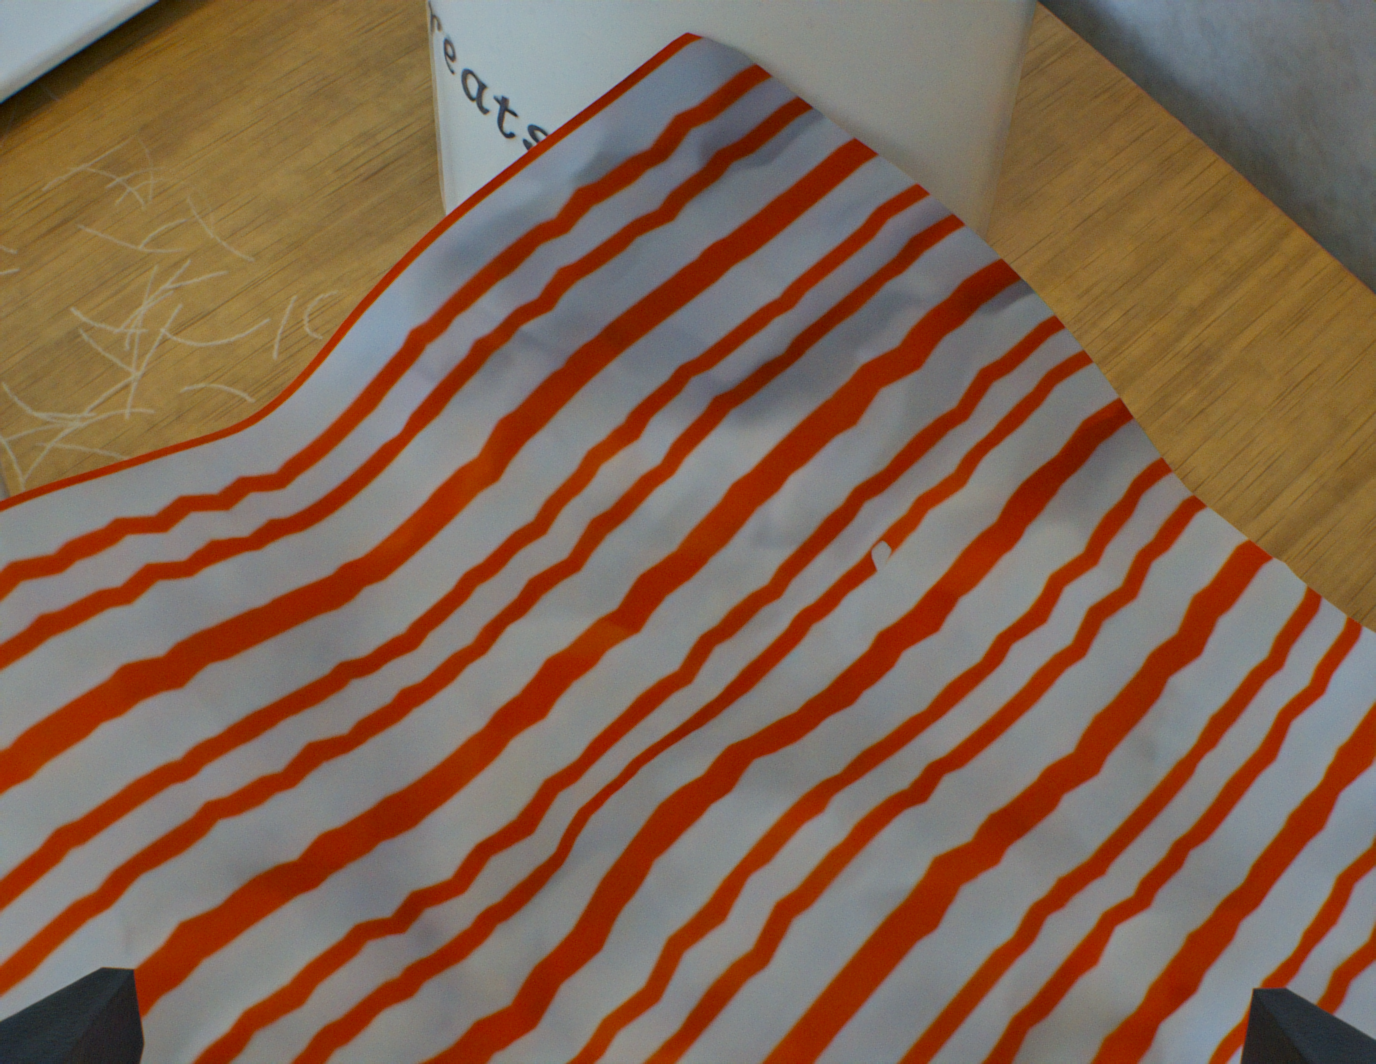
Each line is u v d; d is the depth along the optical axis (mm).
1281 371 408
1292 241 428
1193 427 400
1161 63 471
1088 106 447
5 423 390
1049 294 417
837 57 316
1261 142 457
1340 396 406
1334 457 397
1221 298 418
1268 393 405
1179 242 426
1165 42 466
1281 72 439
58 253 414
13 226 418
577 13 316
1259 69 445
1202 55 458
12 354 400
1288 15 429
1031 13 353
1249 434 399
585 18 316
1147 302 417
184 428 391
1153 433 398
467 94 356
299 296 410
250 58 447
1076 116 446
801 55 315
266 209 422
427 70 446
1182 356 409
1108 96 450
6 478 383
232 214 421
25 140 432
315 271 413
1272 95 446
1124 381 405
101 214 421
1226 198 434
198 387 397
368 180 427
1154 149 441
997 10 332
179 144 432
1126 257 423
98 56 446
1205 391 405
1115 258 423
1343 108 429
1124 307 416
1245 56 446
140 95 440
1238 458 396
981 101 349
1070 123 444
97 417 392
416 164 430
